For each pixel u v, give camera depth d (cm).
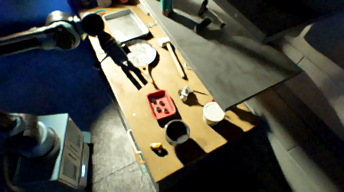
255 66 71.4
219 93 63.9
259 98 98.6
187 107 106.3
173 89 112.3
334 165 75.4
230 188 98.6
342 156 71.2
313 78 70.2
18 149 99.2
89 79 220.1
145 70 118.8
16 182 105.9
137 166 171.9
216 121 94.9
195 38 77.9
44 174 108.9
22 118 94.9
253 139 115.8
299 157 89.5
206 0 78.4
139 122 99.9
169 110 104.2
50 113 194.9
